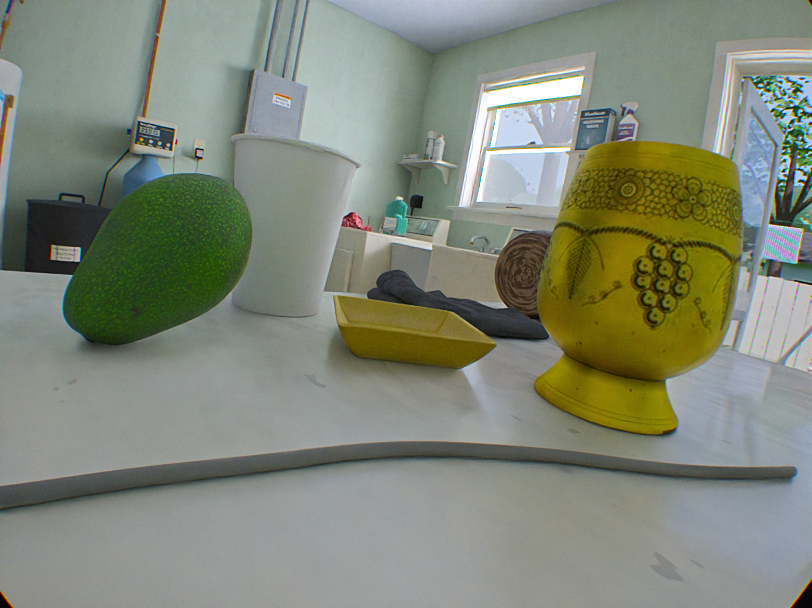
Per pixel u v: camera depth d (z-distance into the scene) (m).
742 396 0.280
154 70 2.305
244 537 0.085
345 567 0.083
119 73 2.201
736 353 0.495
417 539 0.095
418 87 3.408
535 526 0.107
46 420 0.109
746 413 0.239
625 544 0.103
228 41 2.506
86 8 2.014
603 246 0.177
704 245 0.163
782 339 3.968
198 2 2.349
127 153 2.323
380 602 0.075
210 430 0.125
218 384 0.159
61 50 1.998
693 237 0.162
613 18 2.207
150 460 0.104
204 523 0.087
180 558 0.076
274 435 0.130
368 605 0.074
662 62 1.999
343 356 0.221
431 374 0.218
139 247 0.164
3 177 1.729
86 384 0.136
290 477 0.110
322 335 0.255
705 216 0.162
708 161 0.165
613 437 0.174
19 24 1.828
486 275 1.817
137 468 0.093
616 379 0.191
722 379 0.327
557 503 0.119
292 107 2.741
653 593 0.085
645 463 0.143
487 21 2.740
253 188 0.264
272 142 0.255
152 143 2.140
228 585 0.072
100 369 0.150
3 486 0.074
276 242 0.269
